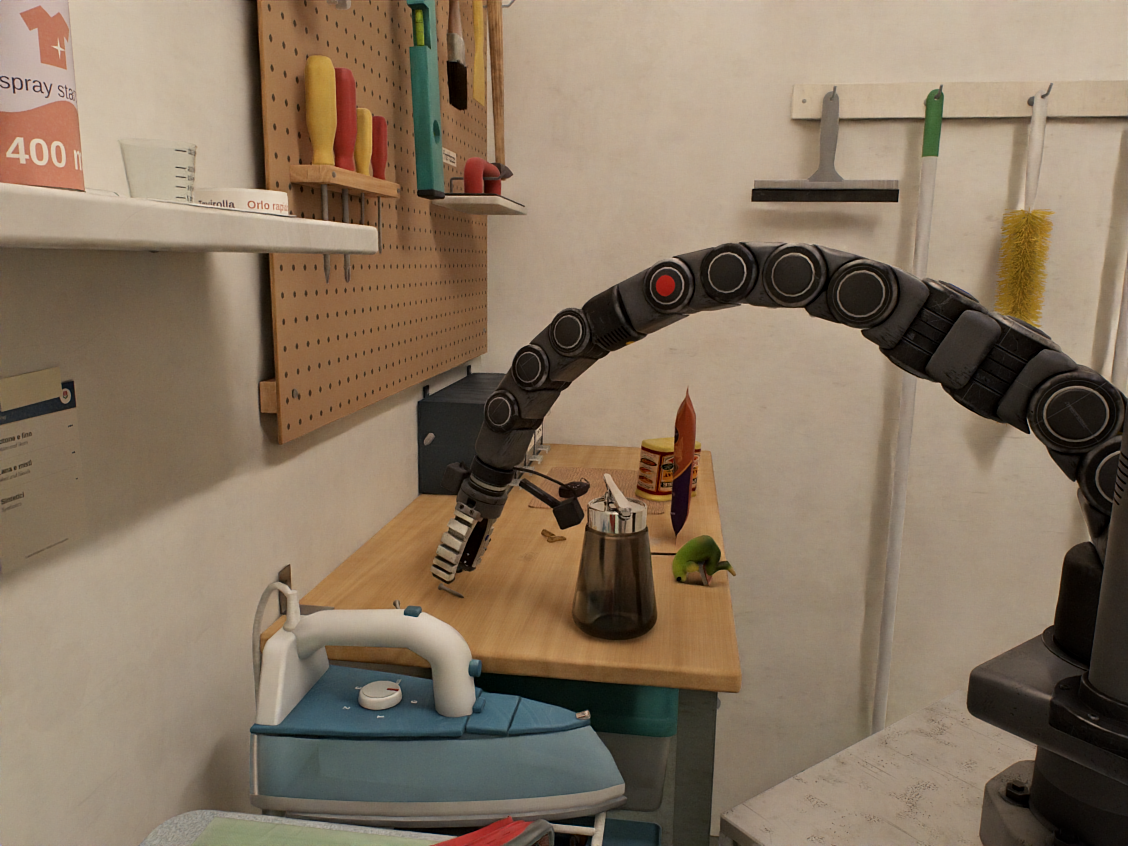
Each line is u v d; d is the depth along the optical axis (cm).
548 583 95.2
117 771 61.6
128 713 62.6
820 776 79.4
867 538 164.5
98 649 59.1
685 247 159.3
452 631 65.5
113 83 58.2
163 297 64.8
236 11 73.4
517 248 163.7
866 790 77.3
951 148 149.8
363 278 99.1
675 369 163.7
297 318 82.6
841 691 170.9
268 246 50.0
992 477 159.1
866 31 148.3
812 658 170.4
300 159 81.8
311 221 55.7
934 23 146.6
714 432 164.9
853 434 161.2
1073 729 54.5
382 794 63.1
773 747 175.1
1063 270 150.9
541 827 50.5
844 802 75.6
